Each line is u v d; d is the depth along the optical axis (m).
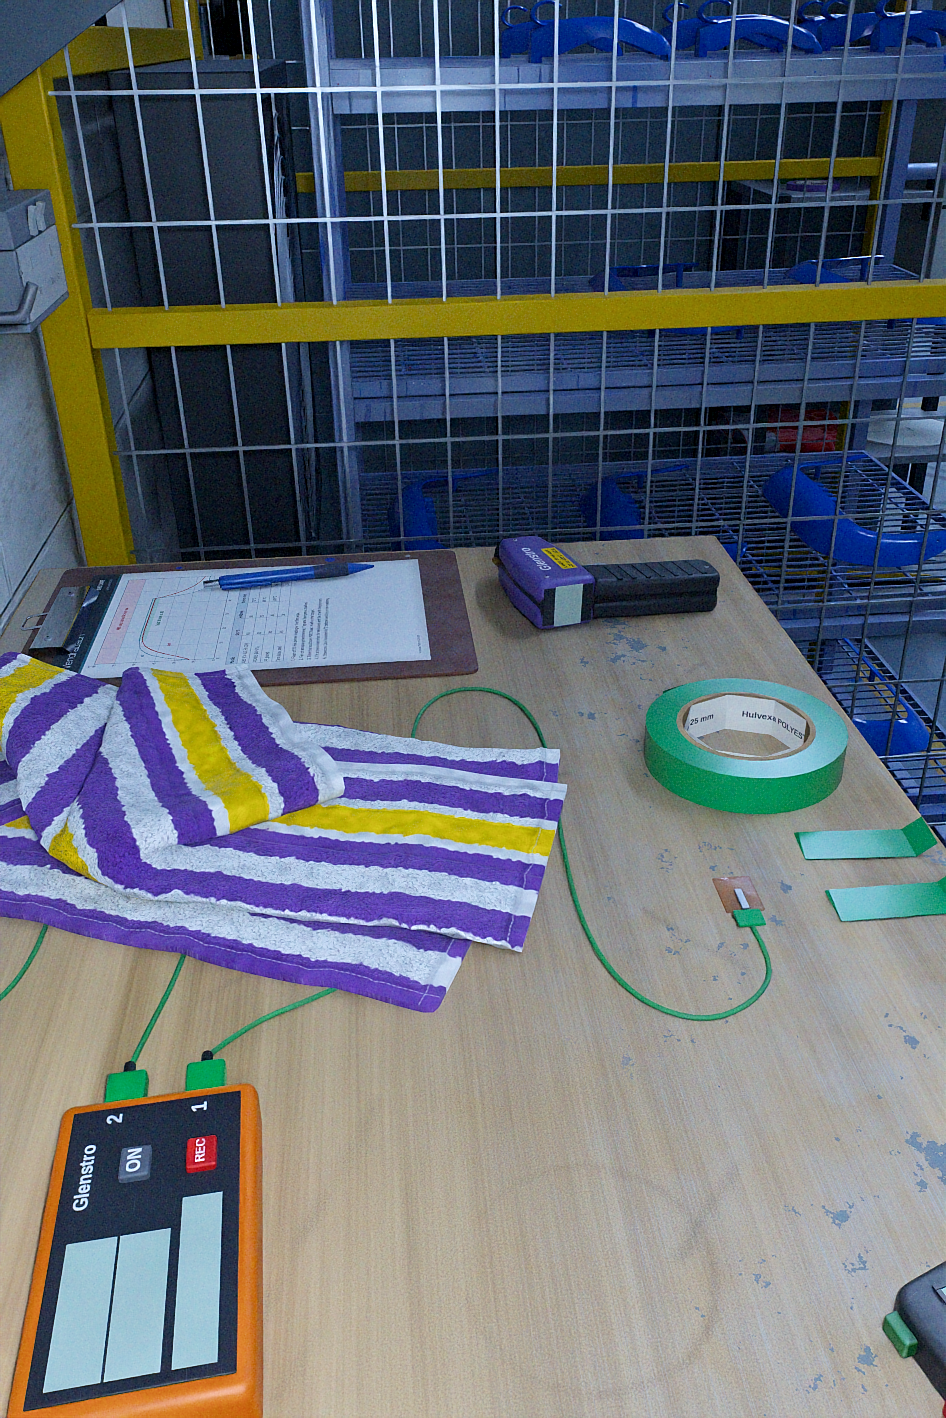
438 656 0.860
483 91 1.246
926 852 0.652
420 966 0.571
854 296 1.120
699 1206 0.458
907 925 0.599
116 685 0.829
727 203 2.700
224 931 0.595
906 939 0.590
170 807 0.647
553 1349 0.410
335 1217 0.456
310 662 0.853
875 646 2.871
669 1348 0.409
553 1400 0.395
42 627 0.894
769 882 0.631
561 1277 0.433
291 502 1.457
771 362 1.461
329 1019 0.547
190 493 1.439
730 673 0.837
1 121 0.979
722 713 0.764
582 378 1.424
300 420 1.618
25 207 0.923
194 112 1.245
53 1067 0.525
